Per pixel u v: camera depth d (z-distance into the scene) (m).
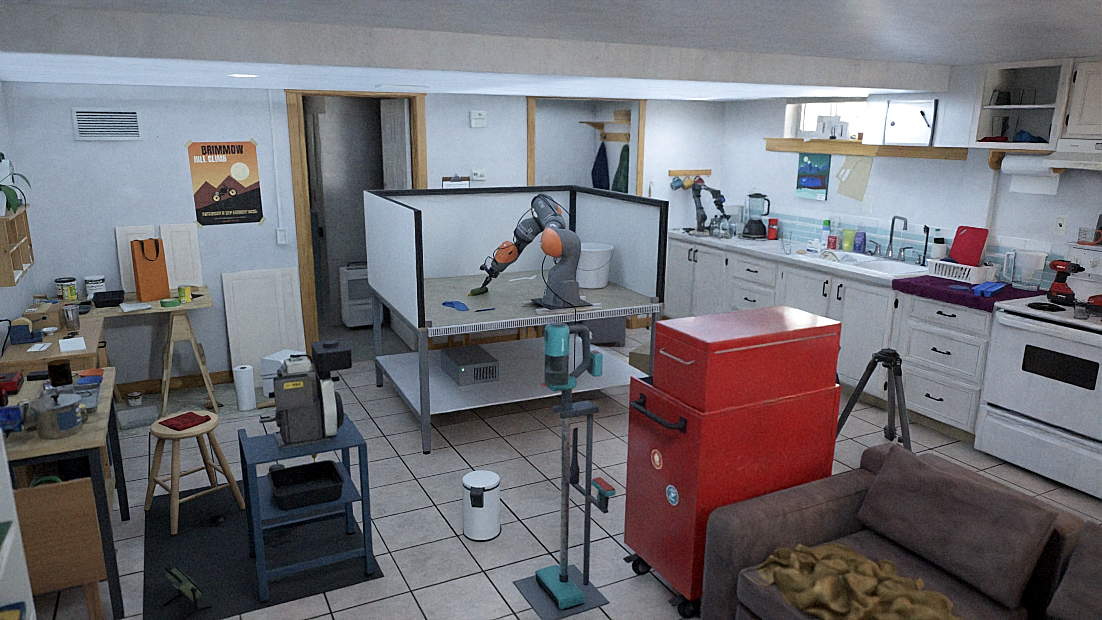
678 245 6.781
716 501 2.750
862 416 4.958
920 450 4.445
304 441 3.000
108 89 4.749
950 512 2.472
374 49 3.049
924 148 5.157
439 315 4.392
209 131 5.061
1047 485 4.025
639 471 3.022
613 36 3.265
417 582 3.121
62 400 2.697
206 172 5.108
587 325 6.356
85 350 3.656
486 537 3.428
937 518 2.499
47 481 3.958
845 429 4.742
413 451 4.363
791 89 4.542
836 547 2.643
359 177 6.822
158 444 3.572
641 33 3.148
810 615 2.291
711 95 5.572
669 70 3.701
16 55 2.652
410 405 4.507
